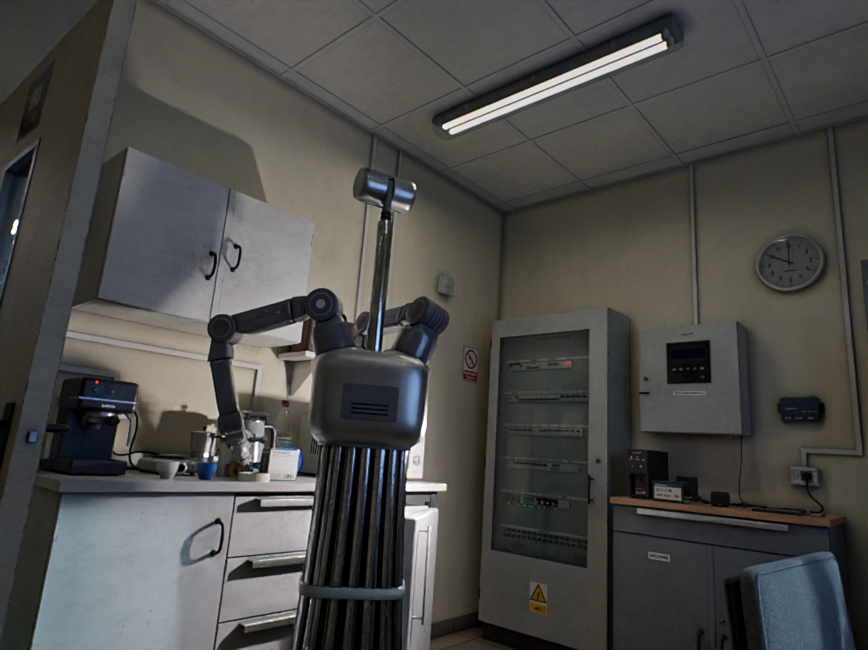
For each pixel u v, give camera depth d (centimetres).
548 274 393.8
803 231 297.2
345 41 260.0
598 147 332.8
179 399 235.9
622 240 362.9
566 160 349.5
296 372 275.0
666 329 313.4
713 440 304.3
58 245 122.7
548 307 388.3
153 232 204.4
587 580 300.7
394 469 171.4
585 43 251.3
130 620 162.0
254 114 275.8
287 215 248.2
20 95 177.9
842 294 279.0
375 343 186.7
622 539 280.6
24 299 129.6
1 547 110.6
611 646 290.9
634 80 273.2
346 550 165.2
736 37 242.0
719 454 301.0
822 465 271.2
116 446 216.4
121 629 160.0
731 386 286.3
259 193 273.7
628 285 354.0
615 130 314.8
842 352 275.3
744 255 313.5
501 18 240.2
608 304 360.0
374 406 169.3
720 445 301.6
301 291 249.9
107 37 134.4
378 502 167.9
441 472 351.7
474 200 404.8
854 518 259.4
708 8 227.8
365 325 217.7
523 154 345.9
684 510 263.2
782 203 306.5
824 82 265.7
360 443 170.0
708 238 328.1
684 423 297.1
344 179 315.1
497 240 421.7
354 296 312.4
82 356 210.7
